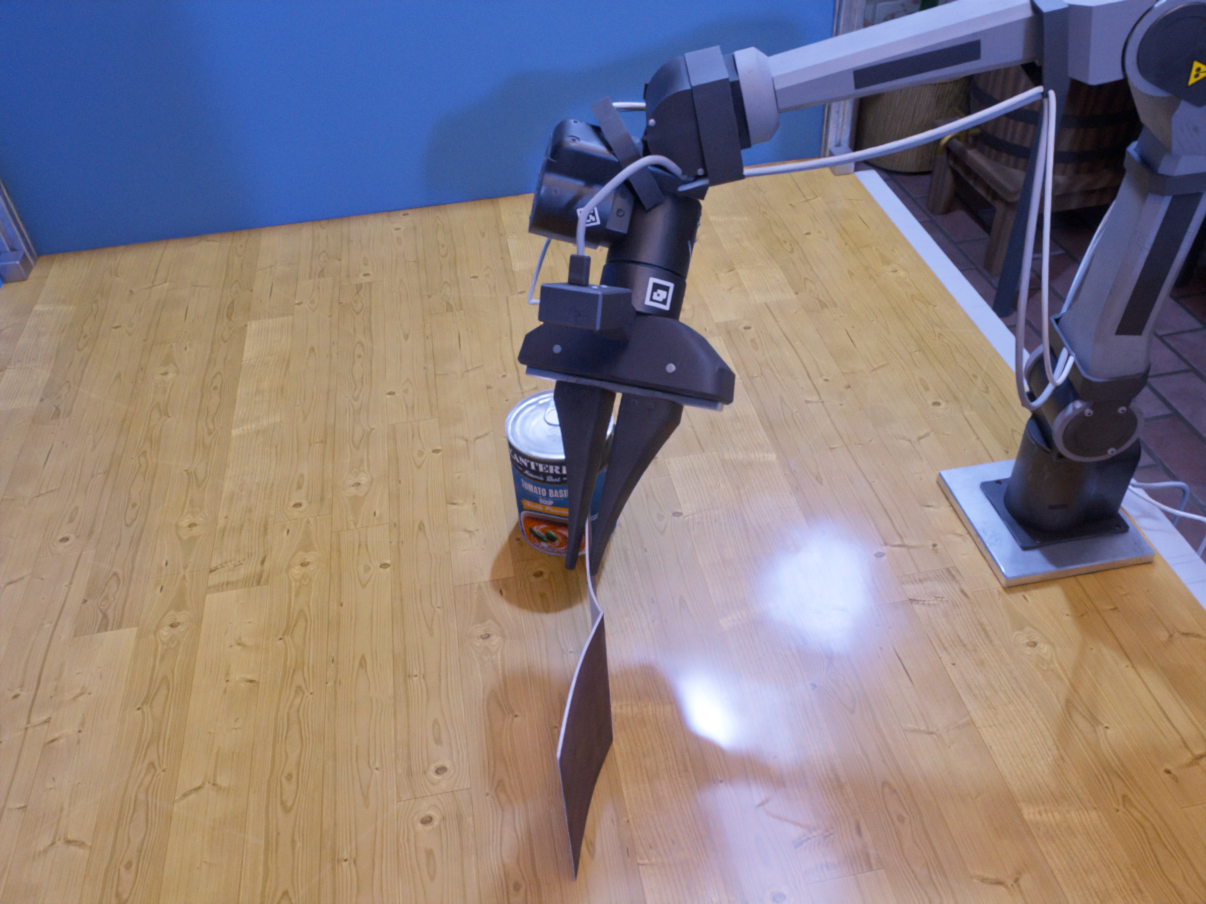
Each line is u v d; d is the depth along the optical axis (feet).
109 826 2.261
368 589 2.749
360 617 2.677
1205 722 2.333
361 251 4.104
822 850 2.146
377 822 2.239
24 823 2.275
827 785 2.257
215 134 4.001
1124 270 2.213
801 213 4.175
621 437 2.155
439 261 4.018
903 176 9.446
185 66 3.816
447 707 2.455
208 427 3.302
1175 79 1.863
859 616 2.606
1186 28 1.803
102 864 2.194
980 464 3.009
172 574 2.823
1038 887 2.067
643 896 2.090
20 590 2.803
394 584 2.758
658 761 2.320
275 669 2.563
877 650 2.524
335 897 2.117
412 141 4.164
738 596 2.673
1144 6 1.782
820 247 3.969
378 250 4.104
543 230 2.147
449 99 4.078
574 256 1.980
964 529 2.816
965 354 3.413
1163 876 2.073
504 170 4.319
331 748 2.384
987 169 7.812
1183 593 2.615
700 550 2.801
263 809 2.275
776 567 2.743
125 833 2.246
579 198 2.095
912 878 2.093
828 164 1.988
